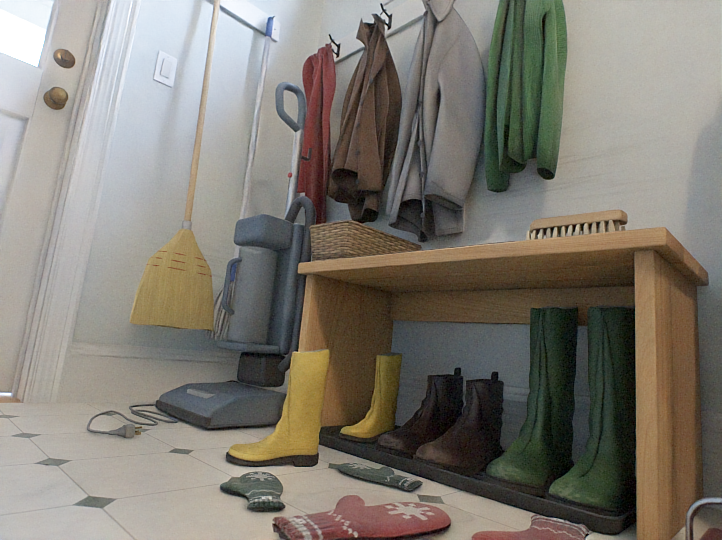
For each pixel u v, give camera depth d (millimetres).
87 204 1451
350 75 1989
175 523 586
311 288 1272
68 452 857
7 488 646
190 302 1522
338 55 2040
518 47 1257
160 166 1637
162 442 1007
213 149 1788
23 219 1426
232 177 1840
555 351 980
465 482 846
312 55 2025
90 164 1464
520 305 1195
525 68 1230
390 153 1700
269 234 1415
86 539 518
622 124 1163
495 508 769
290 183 1585
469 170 1370
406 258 1030
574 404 1006
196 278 1548
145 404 1461
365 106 1638
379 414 1239
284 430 928
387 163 1703
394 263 1052
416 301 1432
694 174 1032
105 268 1490
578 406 1097
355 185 1670
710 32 1063
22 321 1409
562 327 990
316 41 2205
